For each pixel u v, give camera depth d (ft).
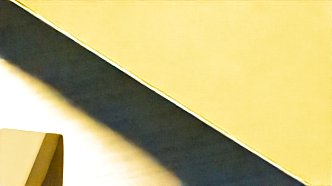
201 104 0.774
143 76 0.789
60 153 0.262
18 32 1.090
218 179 1.092
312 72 0.664
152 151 1.090
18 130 0.255
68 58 1.091
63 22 0.792
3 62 1.087
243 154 1.096
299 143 0.741
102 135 1.088
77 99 1.089
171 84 0.775
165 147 1.091
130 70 0.793
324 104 0.685
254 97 0.726
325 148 0.728
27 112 1.085
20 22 1.091
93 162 1.085
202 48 0.713
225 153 1.095
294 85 0.687
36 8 0.798
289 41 0.652
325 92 0.674
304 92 0.687
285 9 0.629
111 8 0.737
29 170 0.229
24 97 1.086
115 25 0.753
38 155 0.239
